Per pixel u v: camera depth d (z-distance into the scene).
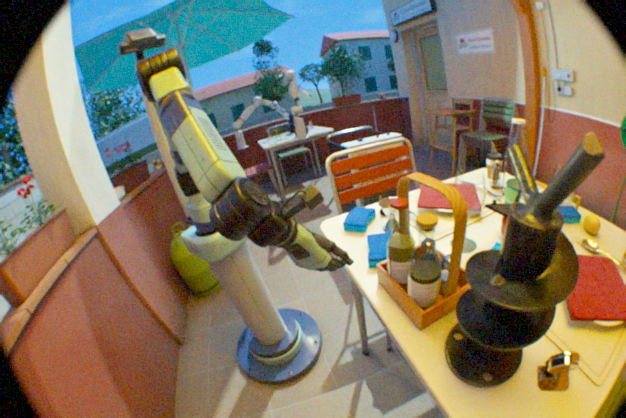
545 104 1.526
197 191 0.702
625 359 0.144
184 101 0.332
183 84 0.342
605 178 1.149
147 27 1.159
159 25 1.400
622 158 0.914
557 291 0.153
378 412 0.809
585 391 0.158
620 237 0.342
